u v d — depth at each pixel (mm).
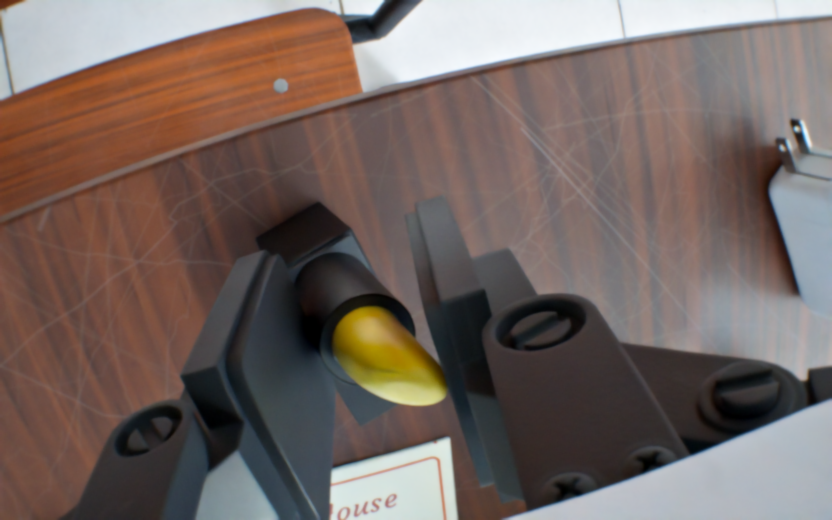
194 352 69
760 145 207
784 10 1171
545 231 180
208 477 60
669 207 196
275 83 418
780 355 246
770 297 231
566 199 180
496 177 170
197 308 149
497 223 174
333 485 174
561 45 989
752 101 200
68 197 131
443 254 75
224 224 147
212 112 408
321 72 429
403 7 386
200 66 397
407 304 170
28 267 130
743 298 223
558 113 172
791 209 204
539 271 183
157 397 151
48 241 131
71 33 713
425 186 163
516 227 176
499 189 171
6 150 356
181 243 144
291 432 77
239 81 410
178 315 148
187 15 771
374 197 159
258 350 75
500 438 62
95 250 136
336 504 176
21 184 367
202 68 397
